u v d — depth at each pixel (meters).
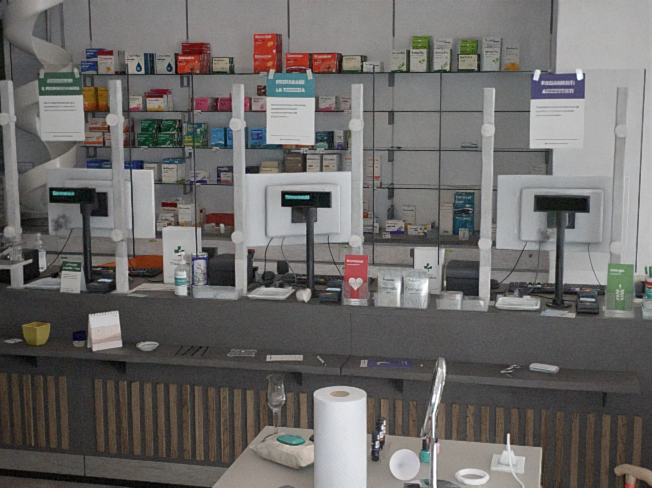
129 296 4.401
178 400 4.423
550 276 5.355
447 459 2.537
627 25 5.071
